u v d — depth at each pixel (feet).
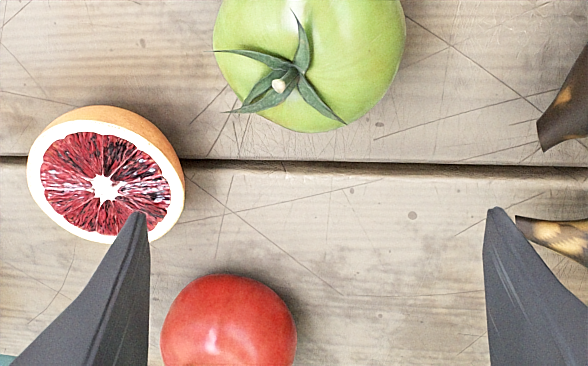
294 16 0.774
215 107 1.099
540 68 0.953
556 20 0.911
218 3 1.002
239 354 1.157
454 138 1.042
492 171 1.081
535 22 0.919
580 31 0.911
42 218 1.312
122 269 0.464
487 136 1.028
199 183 1.186
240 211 1.201
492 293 0.511
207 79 1.074
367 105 0.872
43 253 1.364
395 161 1.086
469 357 1.279
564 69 0.946
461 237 1.136
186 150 1.155
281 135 1.102
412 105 1.027
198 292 1.206
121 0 1.030
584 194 1.045
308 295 1.274
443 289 1.203
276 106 0.876
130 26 1.051
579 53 0.928
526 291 0.444
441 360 1.297
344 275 1.231
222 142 1.132
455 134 1.038
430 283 1.201
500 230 0.496
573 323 0.410
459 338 1.258
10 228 1.347
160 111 1.124
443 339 1.267
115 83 1.112
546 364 0.412
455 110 1.017
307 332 1.327
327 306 1.279
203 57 1.055
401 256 1.182
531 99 0.981
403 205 1.126
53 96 1.151
